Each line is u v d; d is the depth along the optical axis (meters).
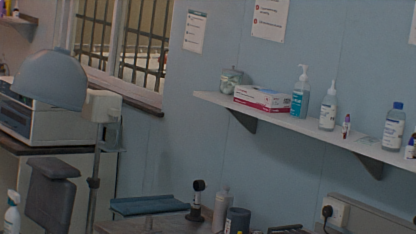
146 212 3.528
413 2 3.056
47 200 3.970
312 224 3.463
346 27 3.311
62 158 4.352
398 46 3.112
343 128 3.155
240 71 3.704
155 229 3.646
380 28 3.178
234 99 3.570
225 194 3.716
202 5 4.014
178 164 4.171
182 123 4.143
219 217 3.710
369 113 3.224
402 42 3.098
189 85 4.097
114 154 4.543
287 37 3.569
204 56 4.005
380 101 3.182
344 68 3.321
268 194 3.668
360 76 3.258
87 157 4.443
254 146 3.736
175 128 4.187
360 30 3.255
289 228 3.265
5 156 4.572
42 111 4.242
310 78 3.467
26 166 4.234
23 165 4.222
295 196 3.539
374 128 3.206
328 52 3.387
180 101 4.154
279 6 3.599
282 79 3.595
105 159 4.515
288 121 3.286
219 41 3.918
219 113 3.922
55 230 3.890
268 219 3.668
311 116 3.464
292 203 3.553
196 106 4.055
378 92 3.189
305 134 3.177
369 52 3.221
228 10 3.866
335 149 3.362
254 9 3.722
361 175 3.257
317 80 3.436
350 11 3.294
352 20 3.286
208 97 3.625
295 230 3.253
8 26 5.188
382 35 3.171
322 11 3.411
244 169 3.789
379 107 3.186
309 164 3.475
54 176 3.847
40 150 4.259
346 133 3.071
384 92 3.166
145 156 4.391
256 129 3.725
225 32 3.884
